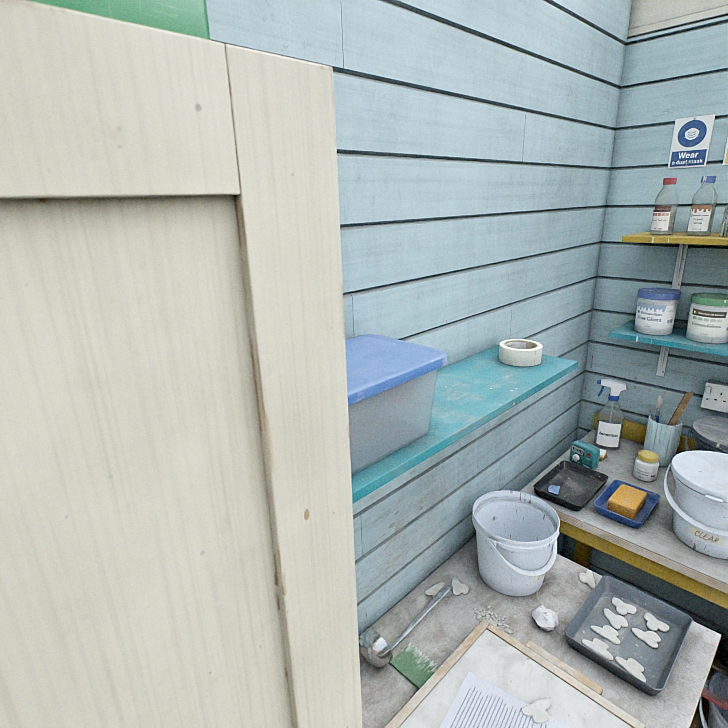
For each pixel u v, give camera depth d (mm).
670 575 1225
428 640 1107
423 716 904
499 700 929
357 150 820
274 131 261
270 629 351
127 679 276
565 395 1736
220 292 267
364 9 769
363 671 1038
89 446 235
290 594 346
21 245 199
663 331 1475
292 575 344
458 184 1036
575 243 1522
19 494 218
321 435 335
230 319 275
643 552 1223
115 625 264
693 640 1086
